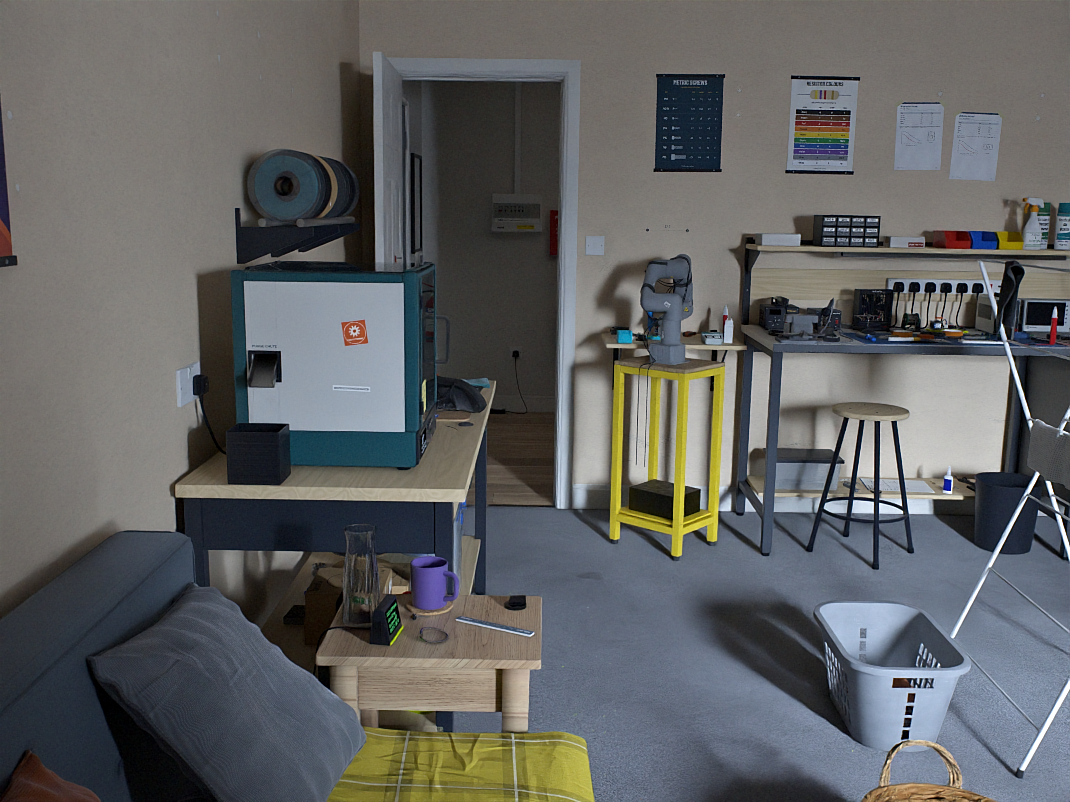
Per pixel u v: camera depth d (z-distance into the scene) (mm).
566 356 4914
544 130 7072
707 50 4673
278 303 2416
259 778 1527
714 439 4437
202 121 2563
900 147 4741
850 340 4324
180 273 2426
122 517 2109
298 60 3543
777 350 4192
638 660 3367
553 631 3588
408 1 4647
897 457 4384
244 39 2906
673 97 4708
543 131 7073
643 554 4400
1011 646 3509
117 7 2041
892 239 4599
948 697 2775
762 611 3792
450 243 7217
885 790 2173
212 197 2651
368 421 2465
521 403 7402
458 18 4658
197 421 2563
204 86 2573
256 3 3019
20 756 1285
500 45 4678
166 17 2306
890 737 2797
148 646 1540
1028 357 4819
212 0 2621
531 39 4672
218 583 2750
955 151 4742
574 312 4876
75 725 1439
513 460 5999
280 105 3313
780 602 3881
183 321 2452
